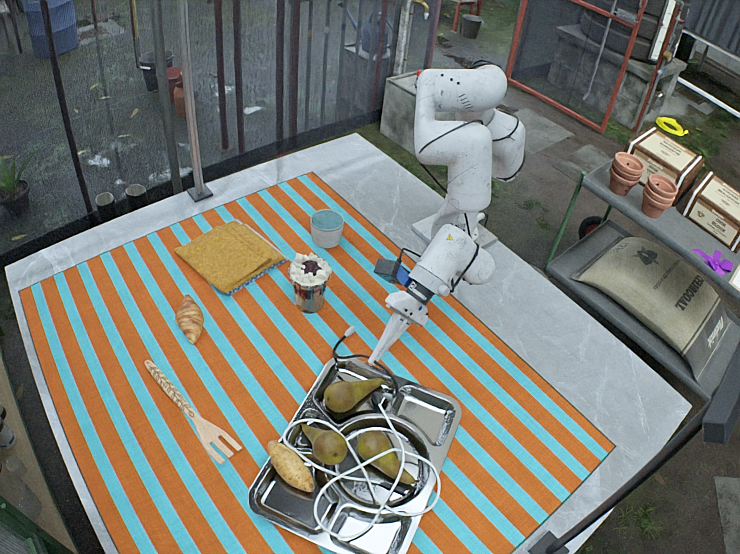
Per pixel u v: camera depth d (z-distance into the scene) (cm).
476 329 123.1
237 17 238.0
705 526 166.0
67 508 154.5
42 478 141.2
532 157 343.3
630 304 204.6
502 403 108.9
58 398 98.2
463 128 92.8
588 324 127.3
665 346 200.0
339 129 344.0
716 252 173.4
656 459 57.0
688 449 191.9
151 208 144.3
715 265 164.5
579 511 91.6
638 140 196.8
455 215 109.8
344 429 99.9
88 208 246.4
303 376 109.8
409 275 103.9
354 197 155.1
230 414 101.6
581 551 160.5
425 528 88.3
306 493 91.3
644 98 384.3
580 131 381.9
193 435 97.2
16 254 229.1
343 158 169.5
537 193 312.7
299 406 104.6
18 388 184.7
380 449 93.5
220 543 82.6
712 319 194.0
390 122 332.9
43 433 173.3
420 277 101.6
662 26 347.8
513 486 95.2
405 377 111.9
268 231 141.0
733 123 464.3
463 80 94.3
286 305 123.3
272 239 138.9
